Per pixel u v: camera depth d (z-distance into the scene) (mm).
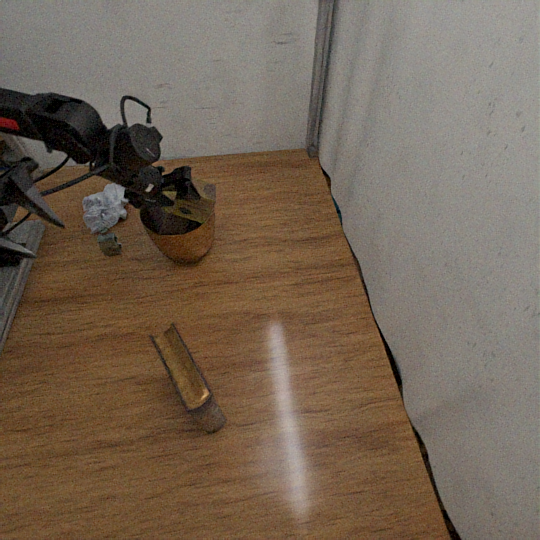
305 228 922
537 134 311
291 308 776
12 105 447
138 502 555
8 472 577
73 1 741
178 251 755
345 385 674
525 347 348
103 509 549
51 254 860
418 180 530
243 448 605
